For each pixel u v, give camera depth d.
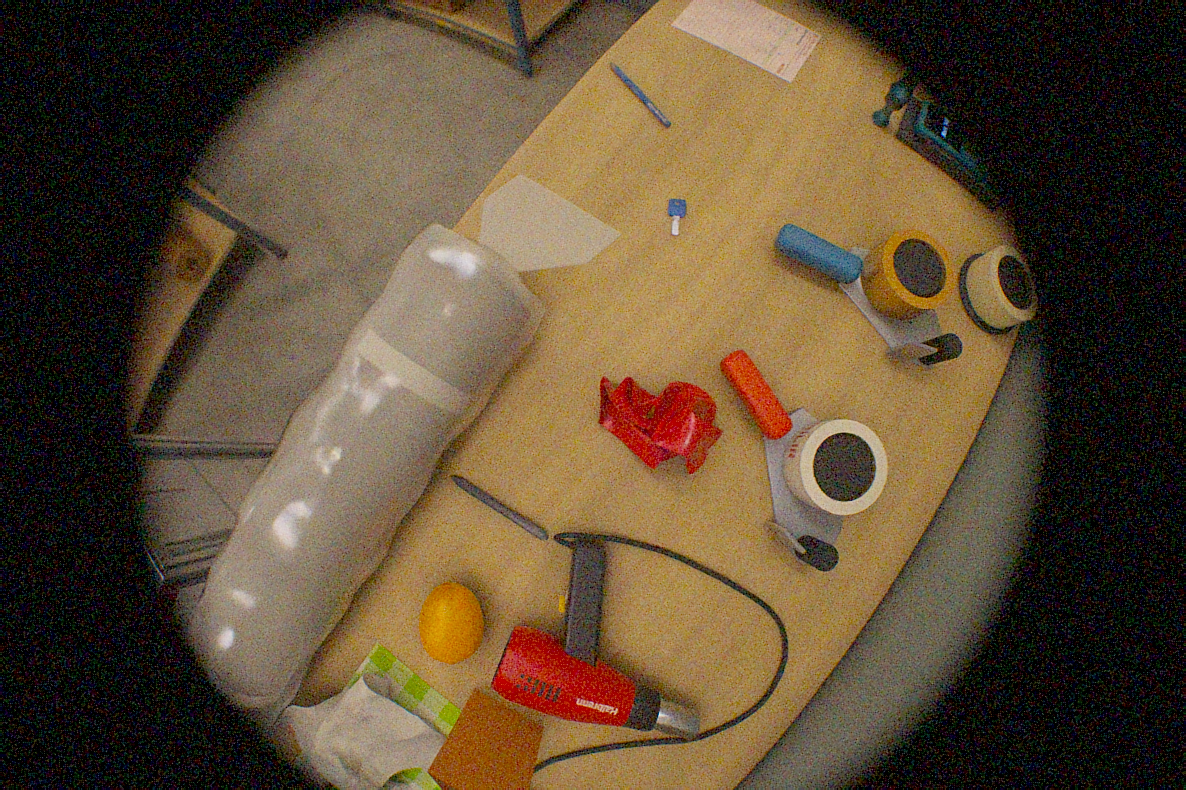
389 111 1.577
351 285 1.507
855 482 0.437
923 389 0.490
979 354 0.489
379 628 0.498
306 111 1.609
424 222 1.514
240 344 1.514
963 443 0.480
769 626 0.474
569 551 0.496
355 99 1.596
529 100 1.543
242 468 1.465
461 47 1.592
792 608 0.475
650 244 0.526
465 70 1.576
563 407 0.512
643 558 0.490
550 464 0.507
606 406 0.506
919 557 0.461
